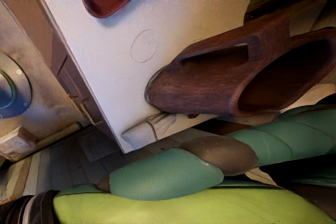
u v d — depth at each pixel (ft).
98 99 0.902
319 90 0.685
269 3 0.602
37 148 3.784
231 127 1.467
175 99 0.688
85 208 0.180
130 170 0.176
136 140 1.052
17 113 3.039
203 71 0.548
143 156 1.782
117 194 0.171
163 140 1.839
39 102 3.052
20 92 2.704
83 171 2.192
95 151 2.453
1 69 2.362
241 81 0.442
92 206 0.176
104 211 0.164
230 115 0.549
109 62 0.743
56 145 3.725
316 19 0.746
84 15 0.588
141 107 1.004
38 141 3.786
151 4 0.593
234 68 0.458
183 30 0.683
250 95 0.610
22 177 3.144
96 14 0.549
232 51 0.495
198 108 0.628
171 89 0.675
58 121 3.520
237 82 0.451
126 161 1.866
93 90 0.849
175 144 1.680
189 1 0.605
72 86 1.515
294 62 0.476
